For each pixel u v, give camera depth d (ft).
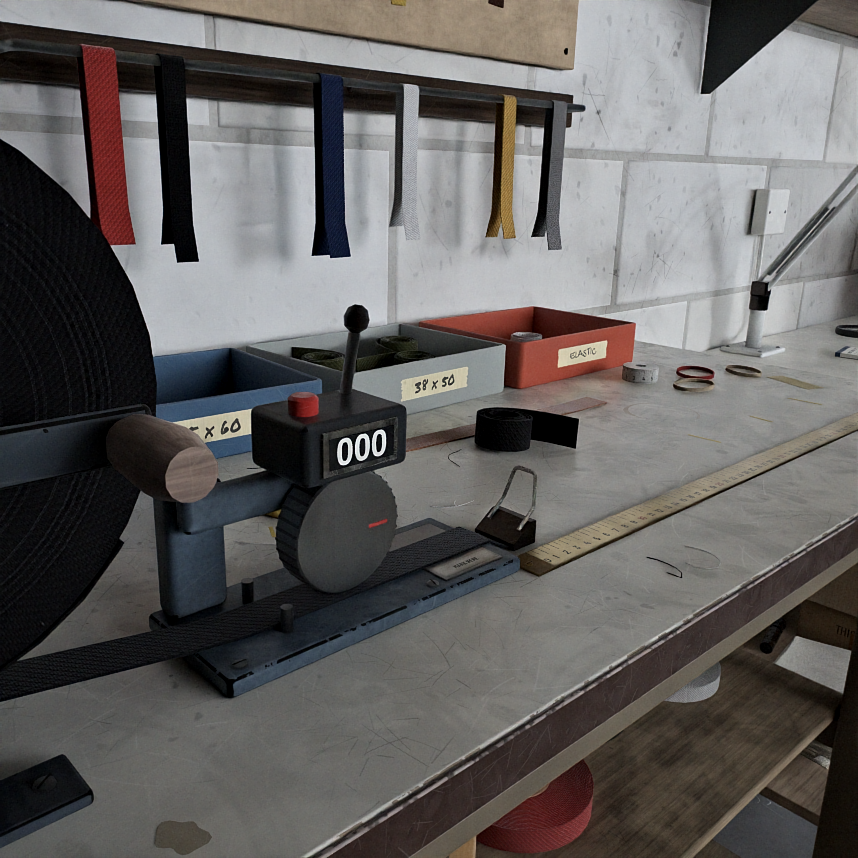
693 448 2.301
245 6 2.516
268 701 1.164
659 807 2.660
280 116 2.735
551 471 2.095
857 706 3.098
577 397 2.801
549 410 2.620
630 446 2.305
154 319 2.604
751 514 1.857
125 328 1.018
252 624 1.281
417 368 2.517
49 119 2.275
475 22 3.138
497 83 3.358
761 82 4.731
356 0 2.770
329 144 2.615
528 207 3.653
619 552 1.652
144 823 0.945
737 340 5.243
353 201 3.014
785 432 2.468
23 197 0.908
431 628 1.360
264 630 1.272
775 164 5.064
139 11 2.364
